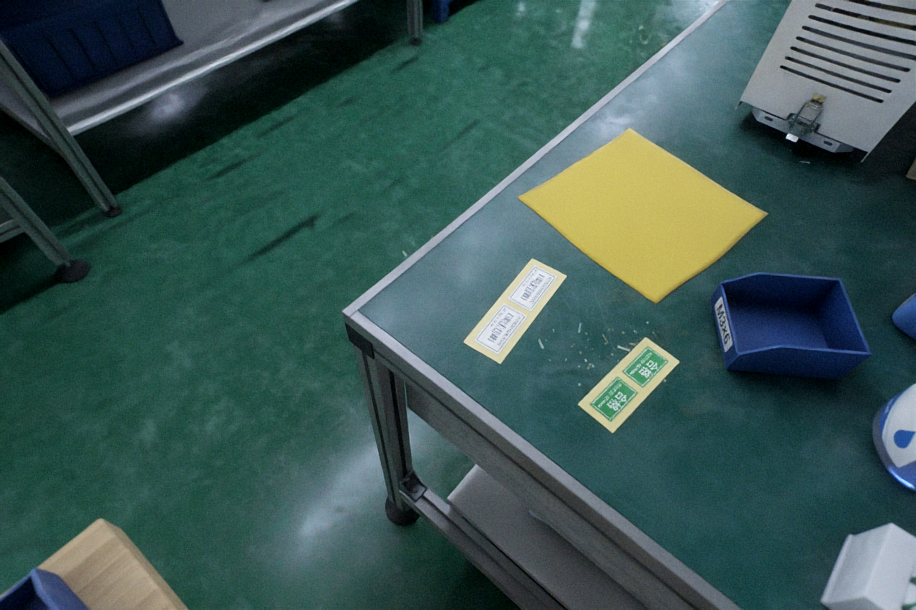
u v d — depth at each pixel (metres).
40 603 0.467
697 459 0.520
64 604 0.436
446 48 2.263
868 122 0.705
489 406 0.543
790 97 0.740
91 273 1.558
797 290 0.602
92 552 0.489
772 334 0.599
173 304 1.508
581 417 0.540
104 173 1.784
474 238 0.671
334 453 1.283
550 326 0.600
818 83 0.711
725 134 0.797
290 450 1.285
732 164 0.760
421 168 1.853
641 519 0.488
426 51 2.246
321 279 1.572
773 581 0.464
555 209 0.702
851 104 0.704
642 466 0.514
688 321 0.610
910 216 0.711
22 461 1.259
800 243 0.681
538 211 0.699
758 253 0.669
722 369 0.576
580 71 2.199
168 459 1.267
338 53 2.216
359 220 1.708
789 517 0.494
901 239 0.688
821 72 0.702
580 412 0.543
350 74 2.139
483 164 1.875
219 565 1.146
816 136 0.750
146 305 1.503
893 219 0.708
